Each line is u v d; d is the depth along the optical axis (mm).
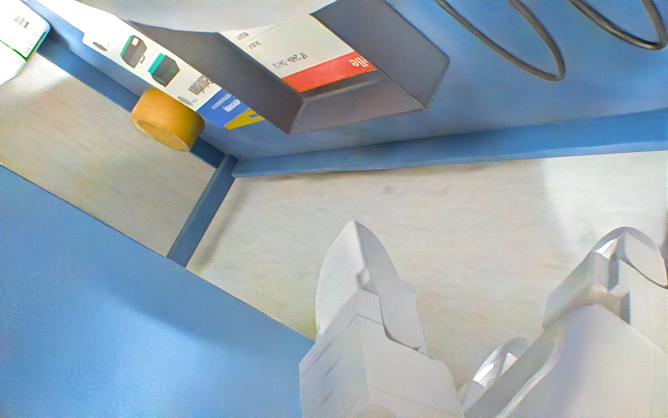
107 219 1196
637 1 424
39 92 1137
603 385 128
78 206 1172
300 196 1010
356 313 157
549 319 186
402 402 141
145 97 1028
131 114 1030
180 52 721
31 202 223
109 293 236
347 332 158
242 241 1086
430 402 146
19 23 944
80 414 232
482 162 717
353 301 161
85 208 1178
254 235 1063
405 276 716
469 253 658
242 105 873
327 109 732
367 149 830
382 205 823
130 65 916
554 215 598
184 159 1260
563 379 130
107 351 236
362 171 905
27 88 1128
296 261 915
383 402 138
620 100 524
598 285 177
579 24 468
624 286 175
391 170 850
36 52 1030
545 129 598
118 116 1200
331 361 159
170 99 1015
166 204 1246
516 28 503
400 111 600
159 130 1092
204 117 1043
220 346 256
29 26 953
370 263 180
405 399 142
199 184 1275
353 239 191
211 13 96
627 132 523
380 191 844
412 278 705
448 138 707
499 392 152
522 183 652
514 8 484
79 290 231
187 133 1032
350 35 531
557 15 470
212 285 254
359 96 685
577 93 541
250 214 1119
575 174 605
